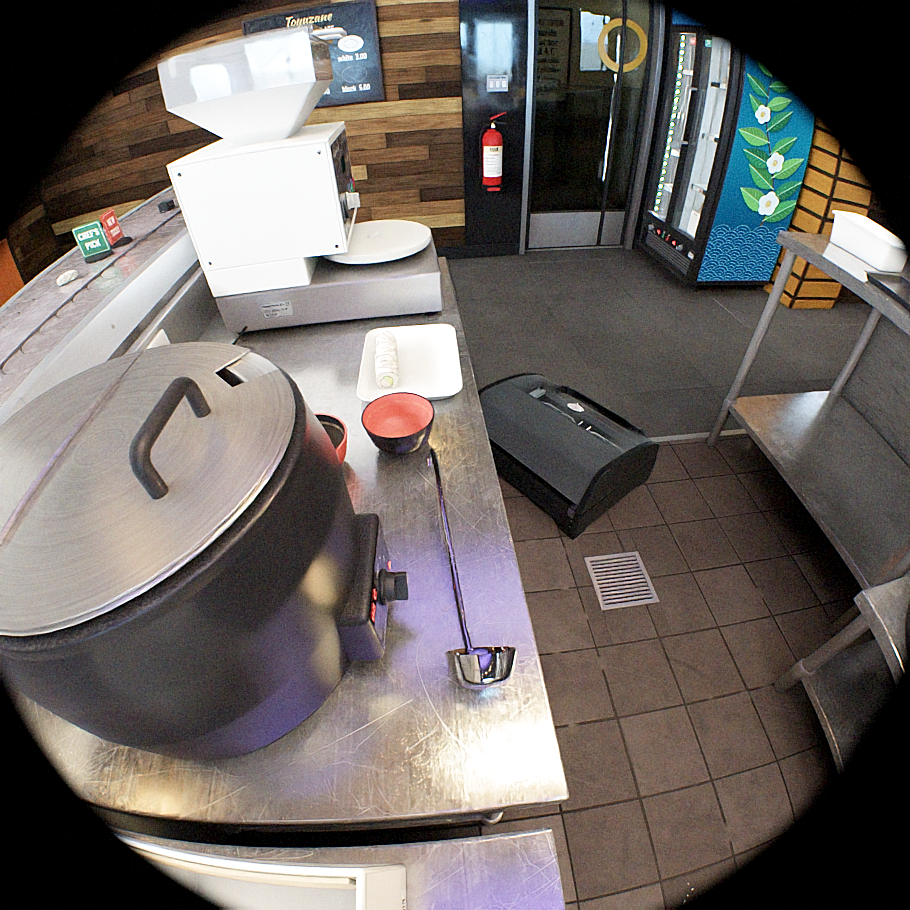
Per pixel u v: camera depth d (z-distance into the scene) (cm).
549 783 36.5
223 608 25.2
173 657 23.9
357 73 259.9
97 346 67.7
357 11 232.8
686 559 148.3
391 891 23.7
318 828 81.5
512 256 357.5
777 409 165.6
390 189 316.8
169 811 34.6
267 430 30.1
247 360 37.7
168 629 23.1
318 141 72.5
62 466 28.5
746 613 132.4
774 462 147.2
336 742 39.7
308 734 40.2
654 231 321.8
